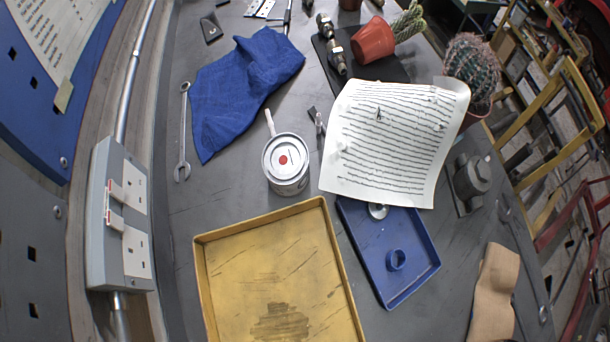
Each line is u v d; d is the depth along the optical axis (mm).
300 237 331
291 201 357
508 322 222
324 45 495
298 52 465
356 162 308
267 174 326
